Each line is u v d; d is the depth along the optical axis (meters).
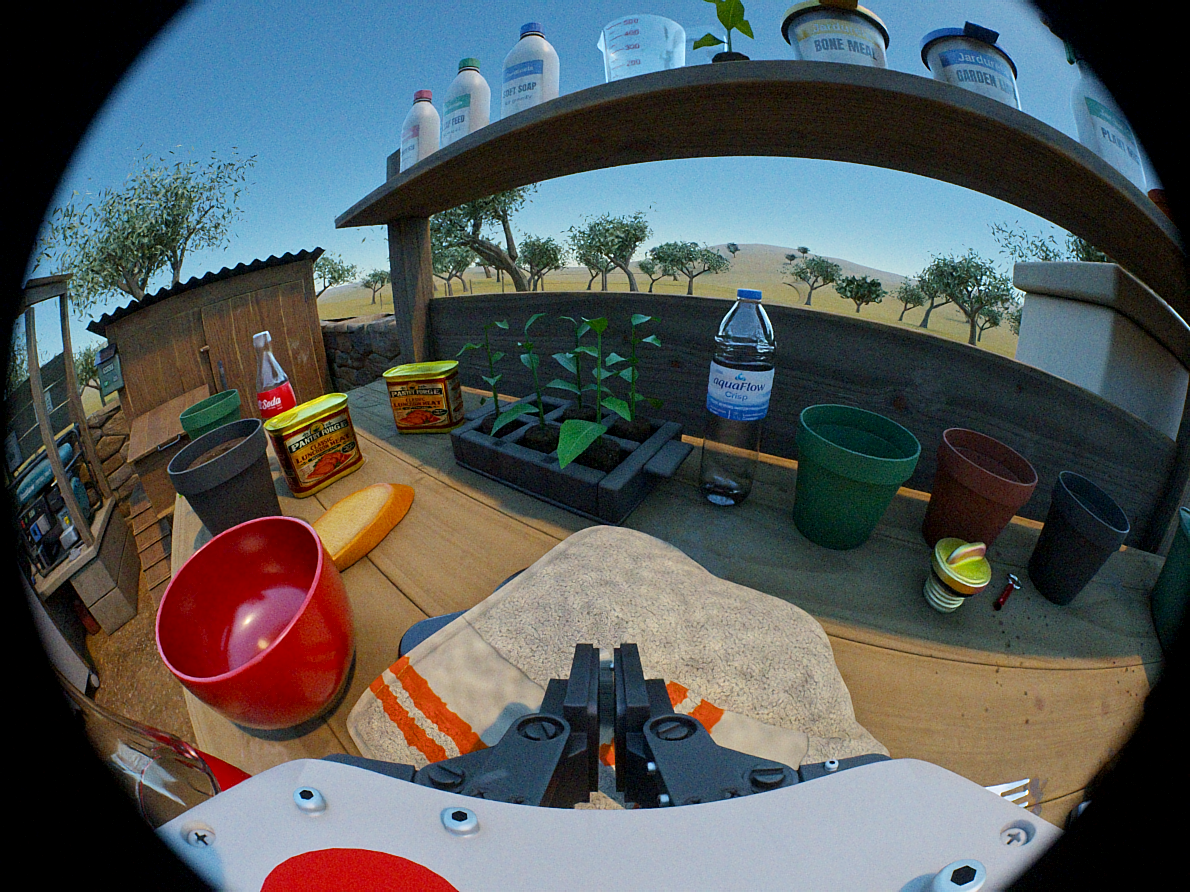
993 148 0.105
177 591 0.085
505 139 0.282
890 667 0.141
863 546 0.239
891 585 0.198
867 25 0.107
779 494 0.313
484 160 0.338
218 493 0.174
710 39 0.191
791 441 0.418
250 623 0.131
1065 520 0.121
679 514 0.293
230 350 0.958
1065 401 0.189
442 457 0.383
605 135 0.291
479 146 0.291
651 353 0.475
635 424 0.337
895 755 0.092
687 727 0.058
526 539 0.266
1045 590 0.130
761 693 0.126
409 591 0.210
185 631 0.080
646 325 0.463
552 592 0.175
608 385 0.530
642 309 0.456
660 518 0.289
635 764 0.053
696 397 0.465
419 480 0.339
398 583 0.215
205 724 0.068
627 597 0.164
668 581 0.183
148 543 0.635
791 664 0.135
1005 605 0.145
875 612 0.180
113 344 0.407
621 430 0.338
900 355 0.310
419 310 0.672
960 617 0.154
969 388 0.272
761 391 0.248
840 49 0.133
